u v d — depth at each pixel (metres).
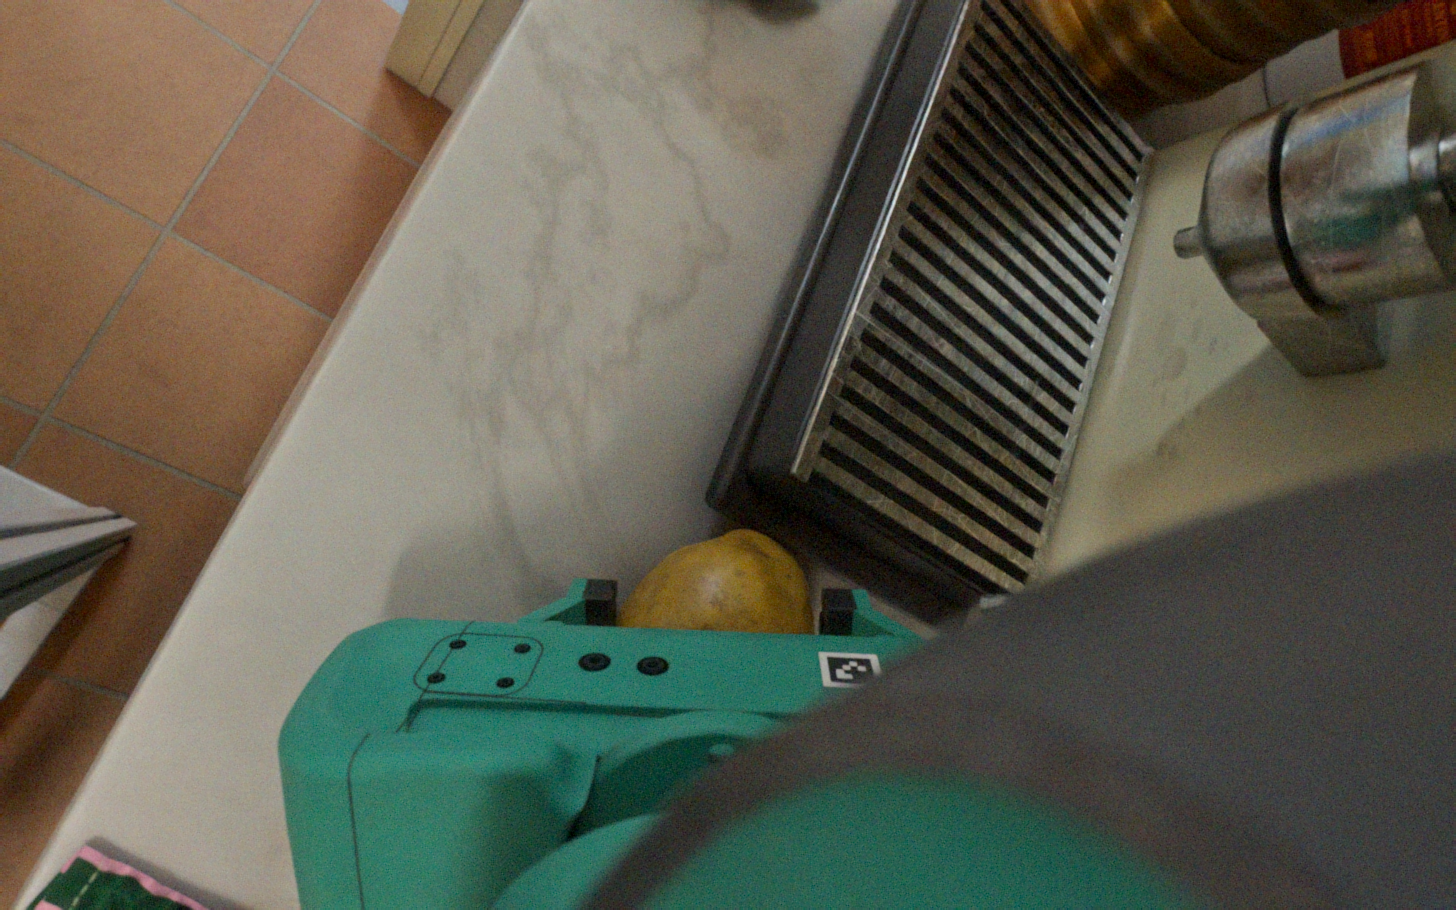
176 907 0.217
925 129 0.309
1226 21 0.370
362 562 0.252
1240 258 0.235
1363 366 0.274
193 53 1.007
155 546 0.965
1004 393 0.326
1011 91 0.340
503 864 0.165
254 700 0.235
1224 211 0.235
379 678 0.199
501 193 0.280
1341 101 0.219
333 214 1.083
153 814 0.222
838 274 0.305
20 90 0.918
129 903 0.212
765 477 0.287
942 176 0.355
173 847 0.224
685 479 0.313
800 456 0.272
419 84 1.133
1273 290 0.235
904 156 0.307
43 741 0.904
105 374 0.947
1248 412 0.301
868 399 0.289
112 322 0.953
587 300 0.295
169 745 0.224
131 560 0.953
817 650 0.221
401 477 0.259
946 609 0.350
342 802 0.161
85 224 0.944
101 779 0.216
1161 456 0.321
